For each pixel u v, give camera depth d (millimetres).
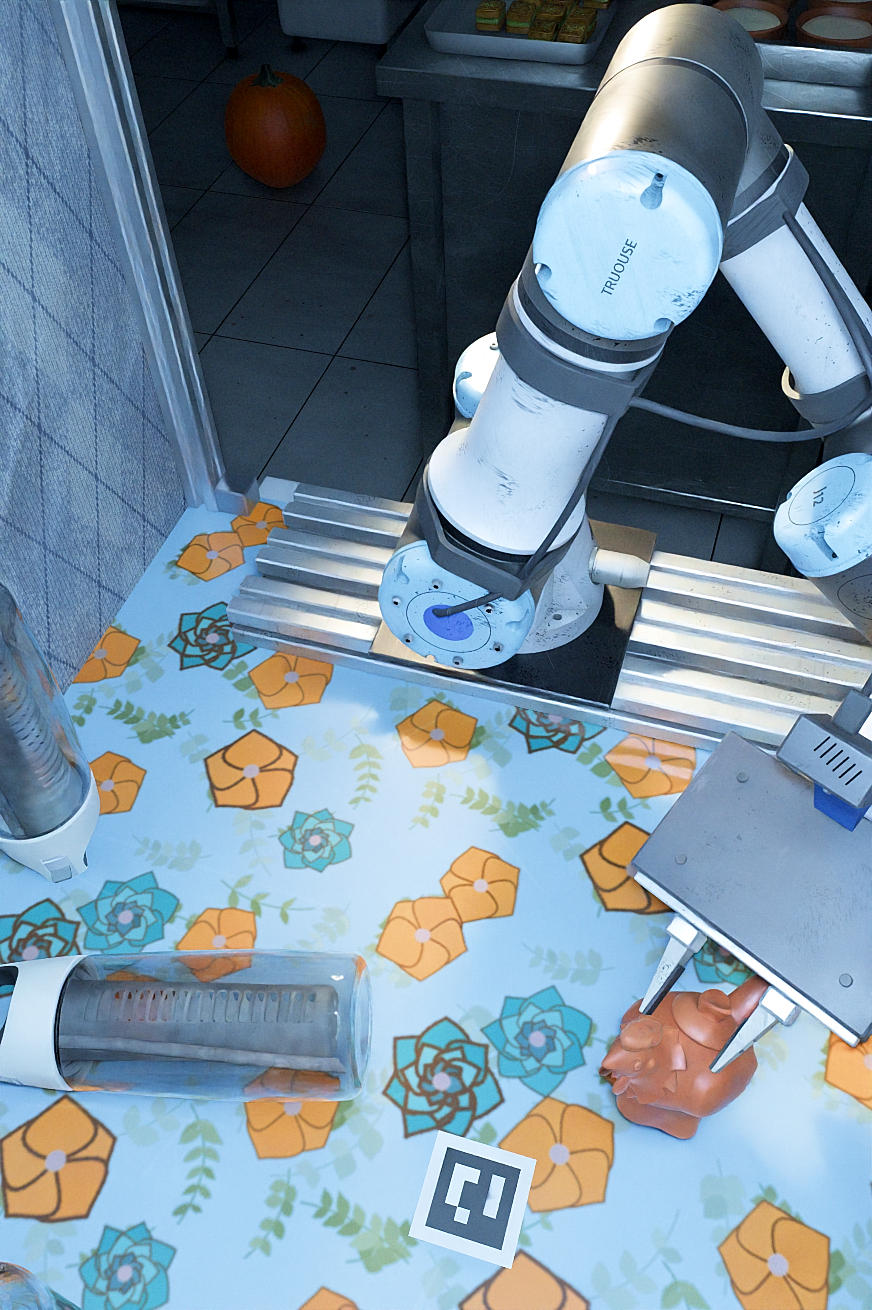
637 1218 625
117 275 824
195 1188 644
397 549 648
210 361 2548
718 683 808
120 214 792
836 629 845
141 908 758
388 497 2237
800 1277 603
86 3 681
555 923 739
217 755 835
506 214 1661
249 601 878
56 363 776
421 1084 676
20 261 717
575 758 821
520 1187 637
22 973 658
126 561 926
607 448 1926
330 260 2795
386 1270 613
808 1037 685
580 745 828
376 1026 700
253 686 875
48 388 774
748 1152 644
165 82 3473
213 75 3490
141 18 3792
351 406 2424
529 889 755
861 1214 622
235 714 859
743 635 836
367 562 904
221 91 3417
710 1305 597
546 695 805
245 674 883
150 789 818
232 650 900
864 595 552
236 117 2848
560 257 458
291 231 2891
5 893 769
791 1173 636
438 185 1643
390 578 634
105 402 845
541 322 503
